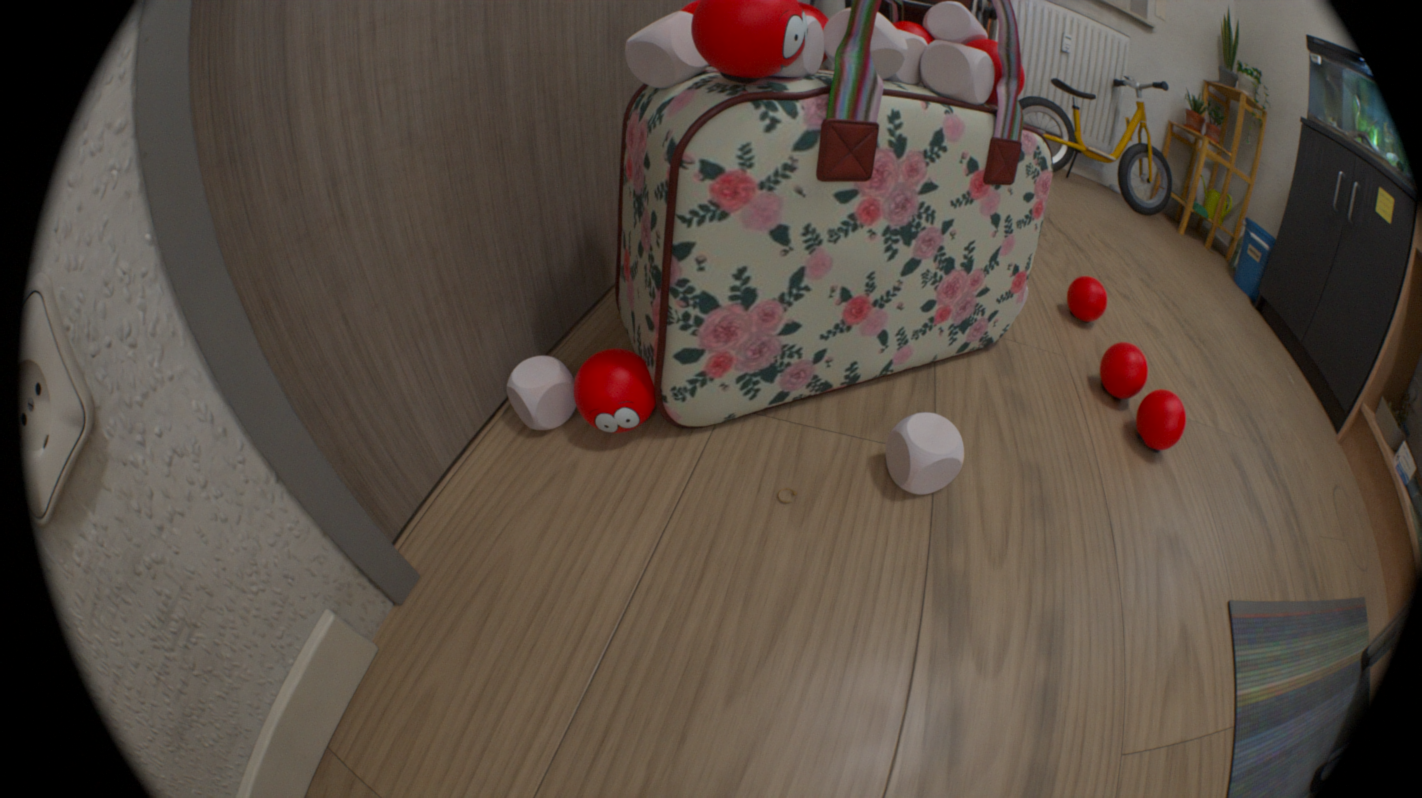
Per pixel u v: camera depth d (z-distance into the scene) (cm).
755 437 41.6
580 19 34.9
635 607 29.6
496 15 25.5
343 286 22.5
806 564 32.5
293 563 18.0
